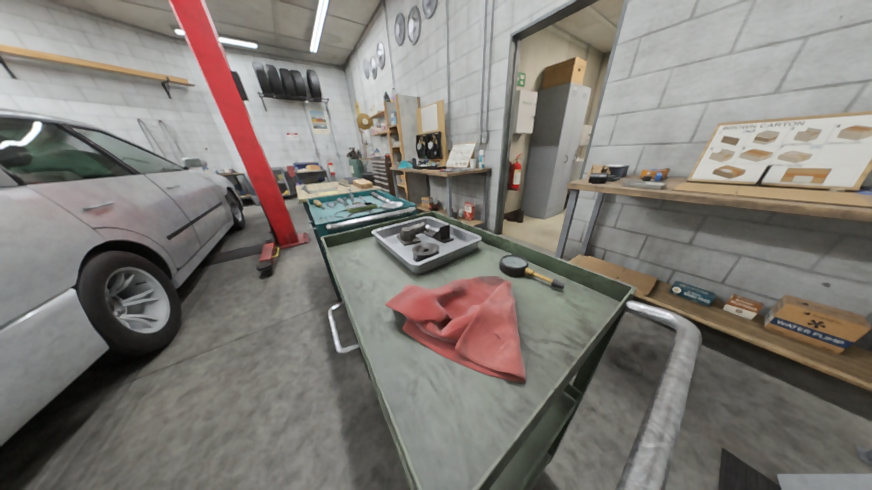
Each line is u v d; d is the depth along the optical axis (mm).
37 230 869
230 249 2643
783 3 872
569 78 2469
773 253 1062
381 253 599
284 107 5216
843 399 888
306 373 1091
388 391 252
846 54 806
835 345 881
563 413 501
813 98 877
